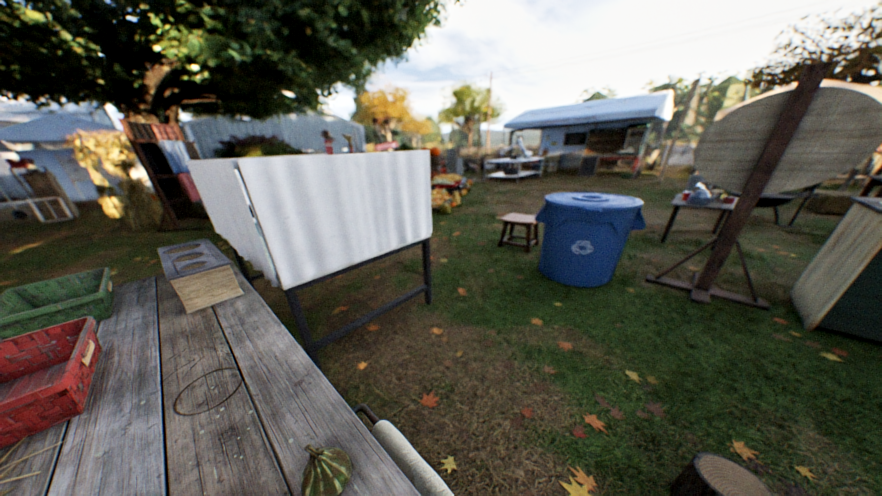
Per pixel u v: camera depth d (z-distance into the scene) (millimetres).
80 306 810
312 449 355
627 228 1995
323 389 572
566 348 1594
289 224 1122
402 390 1366
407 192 1569
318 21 3539
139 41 4921
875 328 1470
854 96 1415
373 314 1696
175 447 470
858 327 1509
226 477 423
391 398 1327
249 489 406
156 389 591
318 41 4249
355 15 4328
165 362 668
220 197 1335
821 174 1570
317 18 3315
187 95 5592
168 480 423
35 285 911
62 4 4019
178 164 4450
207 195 1756
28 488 420
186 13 3473
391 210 1513
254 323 808
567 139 11934
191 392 579
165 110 5301
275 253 1118
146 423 515
